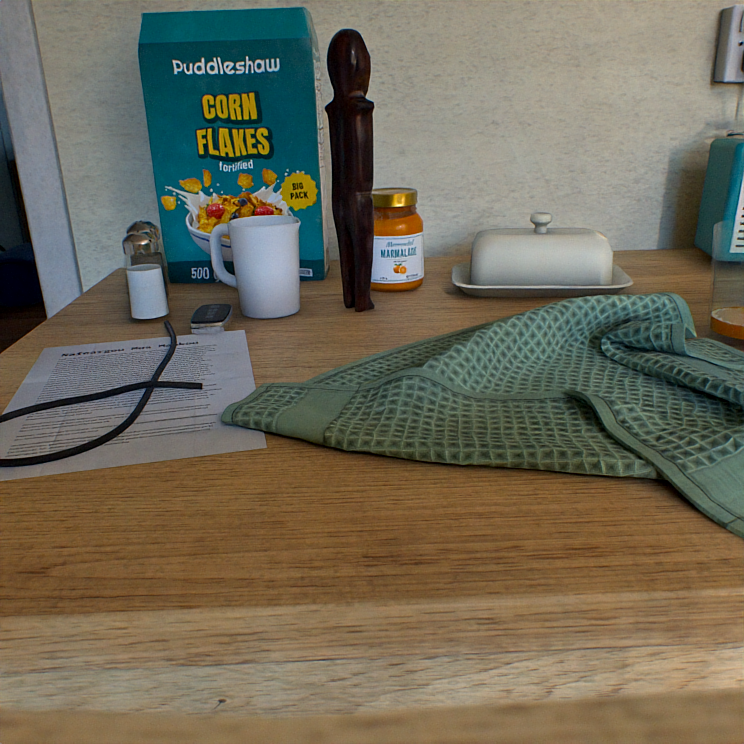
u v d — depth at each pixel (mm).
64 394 533
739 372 527
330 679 367
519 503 374
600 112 908
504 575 319
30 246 3764
